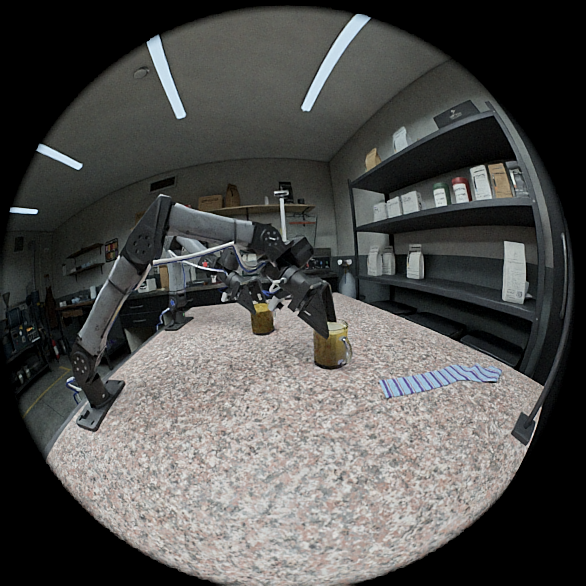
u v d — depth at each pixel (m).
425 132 0.587
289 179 1.988
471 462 0.067
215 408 0.276
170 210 0.255
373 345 0.470
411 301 1.157
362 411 0.248
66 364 1.163
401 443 0.163
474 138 0.212
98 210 1.454
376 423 0.215
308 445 0.198
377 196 1.326
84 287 1.539
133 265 0.230
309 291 0.377
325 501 0.108
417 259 0.872
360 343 0.493
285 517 0.090
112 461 0.094
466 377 0.227
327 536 0.059
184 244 0.646
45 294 1.072
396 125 0.784
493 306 0.324
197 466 0.151
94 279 1.640
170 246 0.655
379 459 0.151
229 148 1.535
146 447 0.155
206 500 0.101
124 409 0.217
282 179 1.973
